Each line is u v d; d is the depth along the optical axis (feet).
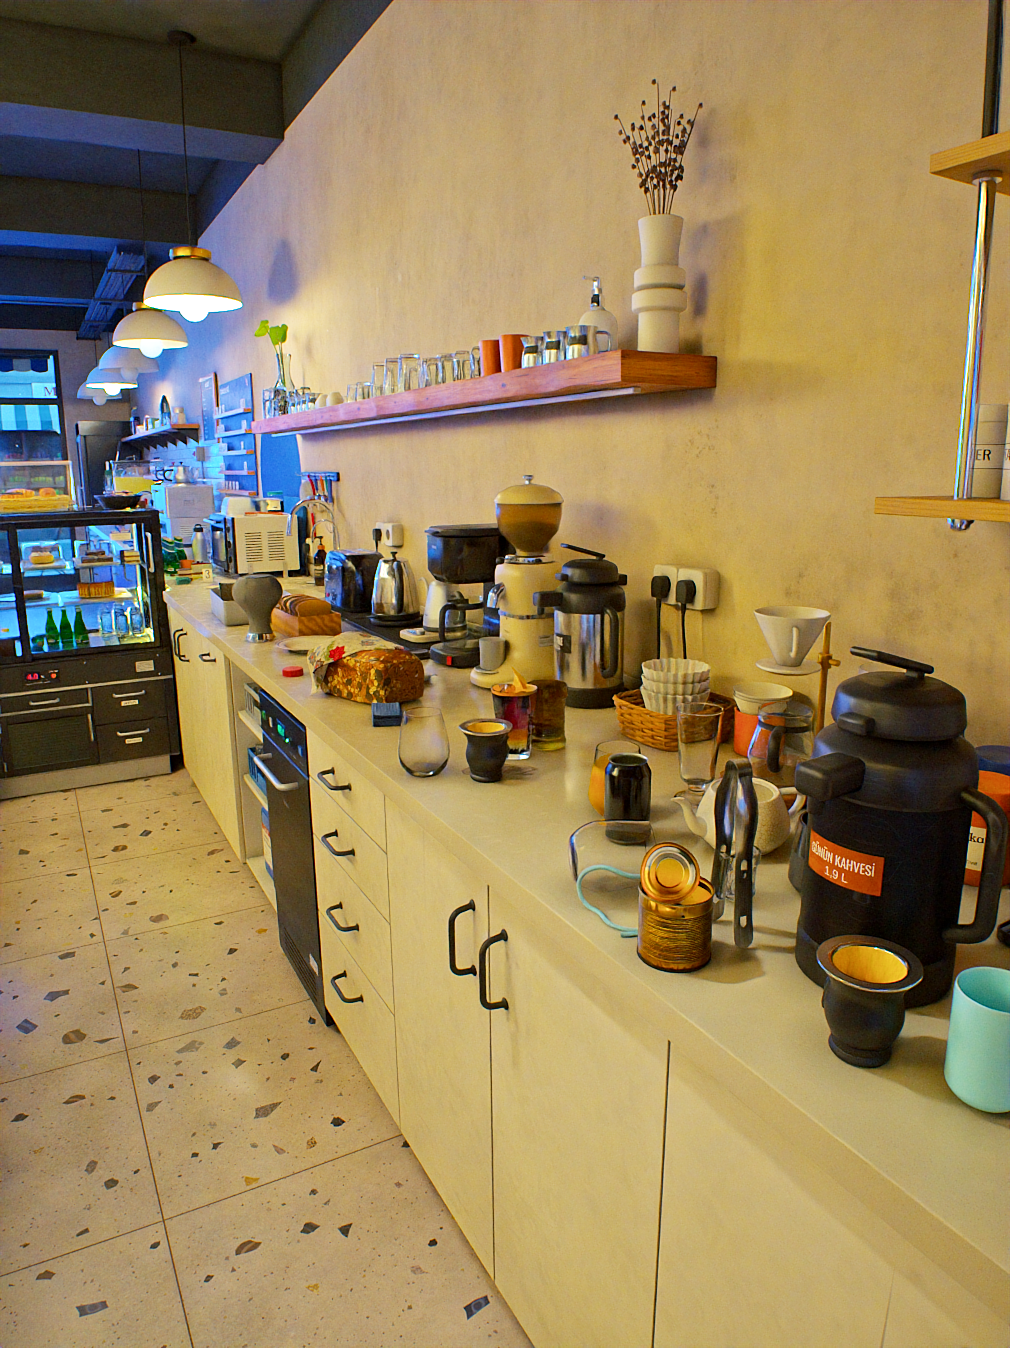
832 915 2.858
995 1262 1.871
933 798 2.641
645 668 5.573
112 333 32.332
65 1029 7.399
